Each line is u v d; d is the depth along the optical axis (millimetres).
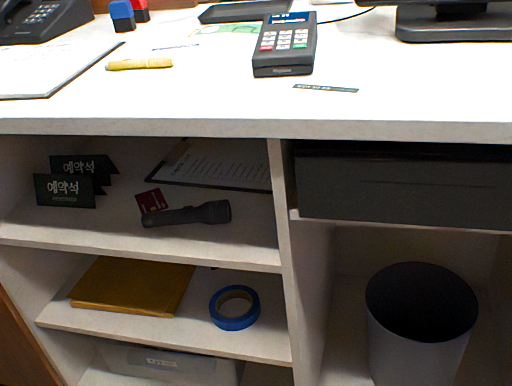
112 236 854
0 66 843
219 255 776
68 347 1177
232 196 916
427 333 1175
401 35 708
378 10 890
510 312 1073
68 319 1045
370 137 529
